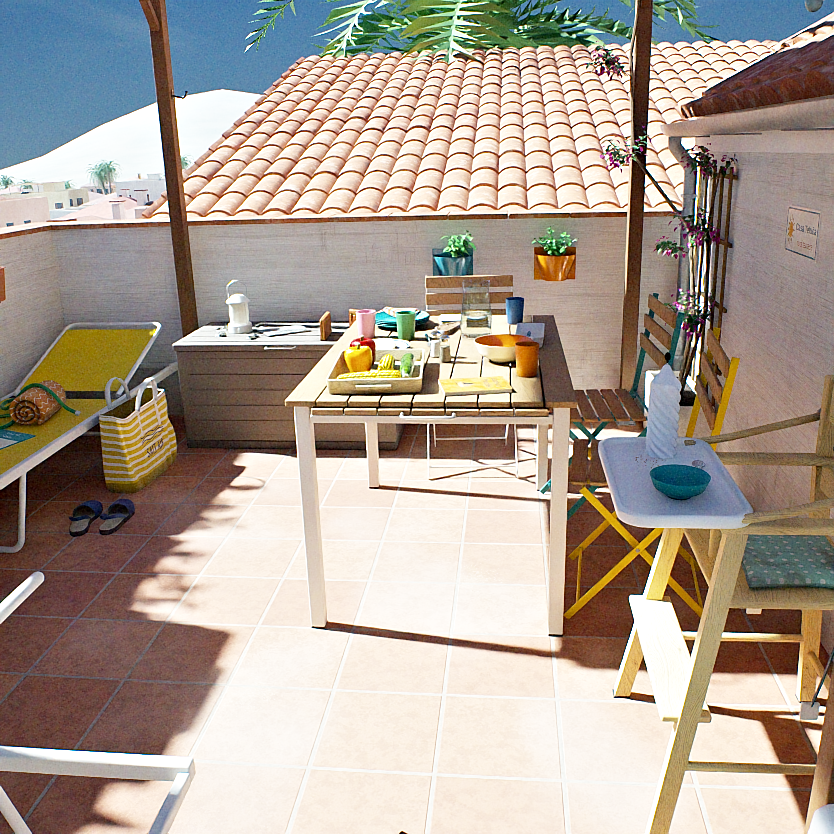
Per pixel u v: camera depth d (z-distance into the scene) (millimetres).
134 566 2935
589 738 2012
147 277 4436
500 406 2211
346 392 2306
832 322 2300
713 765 1620
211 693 2224
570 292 4224
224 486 3629
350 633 2490
